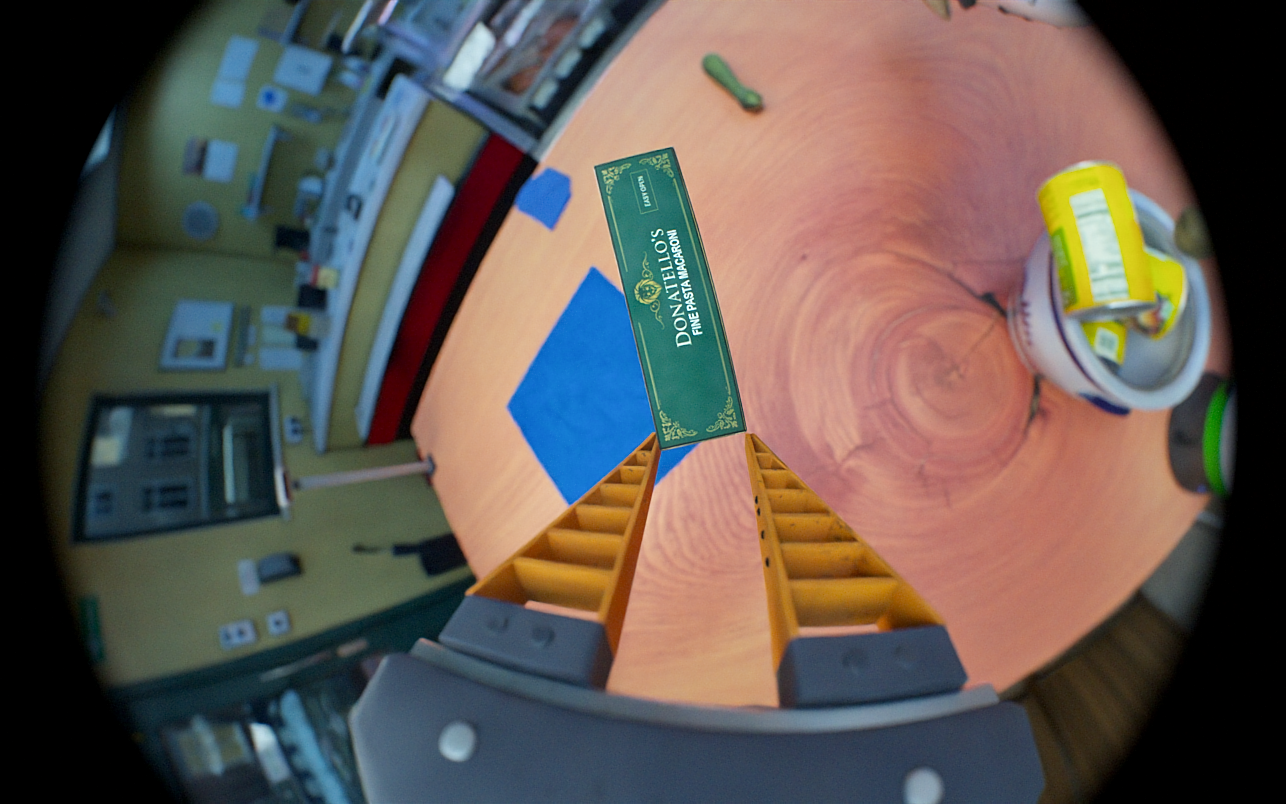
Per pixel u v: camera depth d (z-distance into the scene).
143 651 0.409
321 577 1.244
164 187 0.964
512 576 0.079
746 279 0.443
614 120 0.552
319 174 1.805
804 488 0.099
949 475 0.315
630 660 0.582
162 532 0.739
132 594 0.483
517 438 0.725
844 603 0.065
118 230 0.783
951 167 0.279
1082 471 0.217
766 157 0.411
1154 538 0.140
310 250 2.085
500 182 1.232
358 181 1.116
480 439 0.809
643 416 0.543
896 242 0.333
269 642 0.886
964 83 0.239
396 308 1.246
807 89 0.363
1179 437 0.120
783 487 0.111
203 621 0.706
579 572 0.075
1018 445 0.267
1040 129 0.195
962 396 0.305
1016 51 0.175
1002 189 0.247
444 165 1.039
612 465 0.582
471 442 0.835
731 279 0.455
